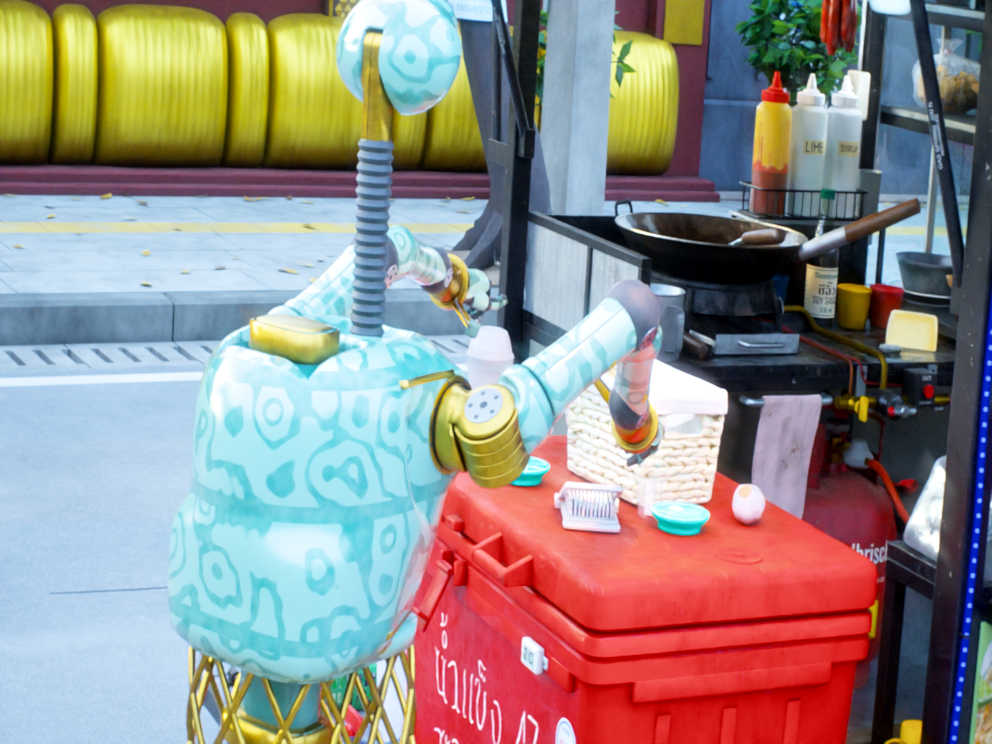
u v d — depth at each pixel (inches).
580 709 111.43
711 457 124.49
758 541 118.79
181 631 96.06
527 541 116.14
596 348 98.51
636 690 111.07
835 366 159.66
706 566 113.40
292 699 96.23
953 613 115.06
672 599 110.92
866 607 116.71
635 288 99.94
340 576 92.68
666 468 123.10
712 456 124.48
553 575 112.95
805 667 115.72
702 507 124.55
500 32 163.67
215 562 93.73
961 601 114.77
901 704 170.57
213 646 94.74
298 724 96.51
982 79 112.21
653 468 122.58
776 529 121.43
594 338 98.61
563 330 162.99
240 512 92.65
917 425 190.66
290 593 91.85
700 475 124.38
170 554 96.24
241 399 92.43
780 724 116.23
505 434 95.38
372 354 94.60
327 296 107.15
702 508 120.45
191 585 94.99
